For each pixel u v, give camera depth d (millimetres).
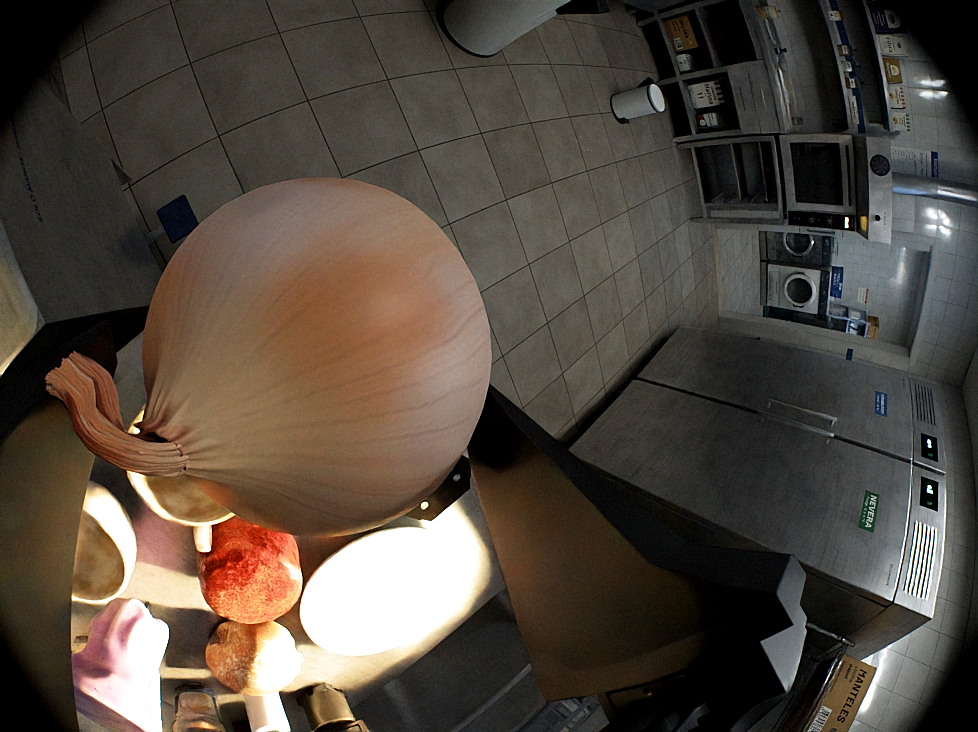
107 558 151
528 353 1615
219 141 676
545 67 1246
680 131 2076
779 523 1012
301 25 658
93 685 76
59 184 161
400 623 363
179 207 571
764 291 4361
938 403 860
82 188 221
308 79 757
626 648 51
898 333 3094
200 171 674
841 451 1069
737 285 3511
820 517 930
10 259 87
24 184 97
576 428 1998
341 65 796
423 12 858
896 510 733
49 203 141
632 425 1774
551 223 1508
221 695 237
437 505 328
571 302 1713
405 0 800
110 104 408
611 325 1972
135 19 312
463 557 415
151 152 558
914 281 2539
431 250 51
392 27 827
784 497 1080
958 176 660
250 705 223
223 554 189
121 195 384
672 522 1394
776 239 3755
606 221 1743
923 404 923
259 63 645
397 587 348
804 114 1434
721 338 2051
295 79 734
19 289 99
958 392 1220
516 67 1164
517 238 1416
